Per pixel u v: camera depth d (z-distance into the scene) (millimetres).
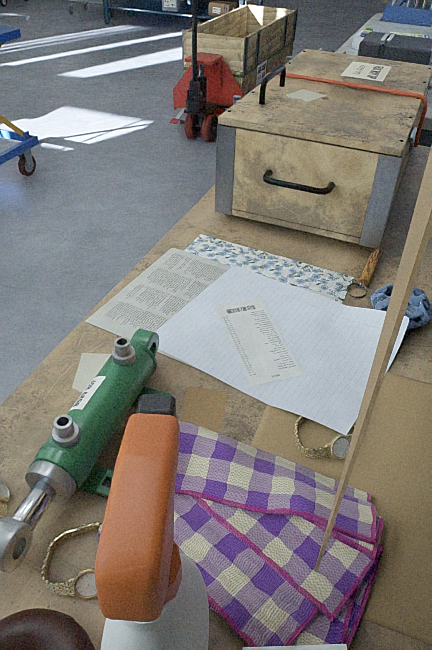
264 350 666
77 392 607
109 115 3835
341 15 7149
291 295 753
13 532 417
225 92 3398
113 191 2905
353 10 7485
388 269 819
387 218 858
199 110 3279
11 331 1997
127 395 542
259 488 479
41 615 389
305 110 832
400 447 559
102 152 3313
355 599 427
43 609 398
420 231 144
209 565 436
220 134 814
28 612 393
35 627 380
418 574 455
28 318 2058
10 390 1769
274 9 4064
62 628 381
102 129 3617
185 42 3350
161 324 701
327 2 7947
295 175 807
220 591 418
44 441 553
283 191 831
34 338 1971
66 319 2060
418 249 122
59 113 3845
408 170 1108
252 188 850
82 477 479
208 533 458
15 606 426
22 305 2119
